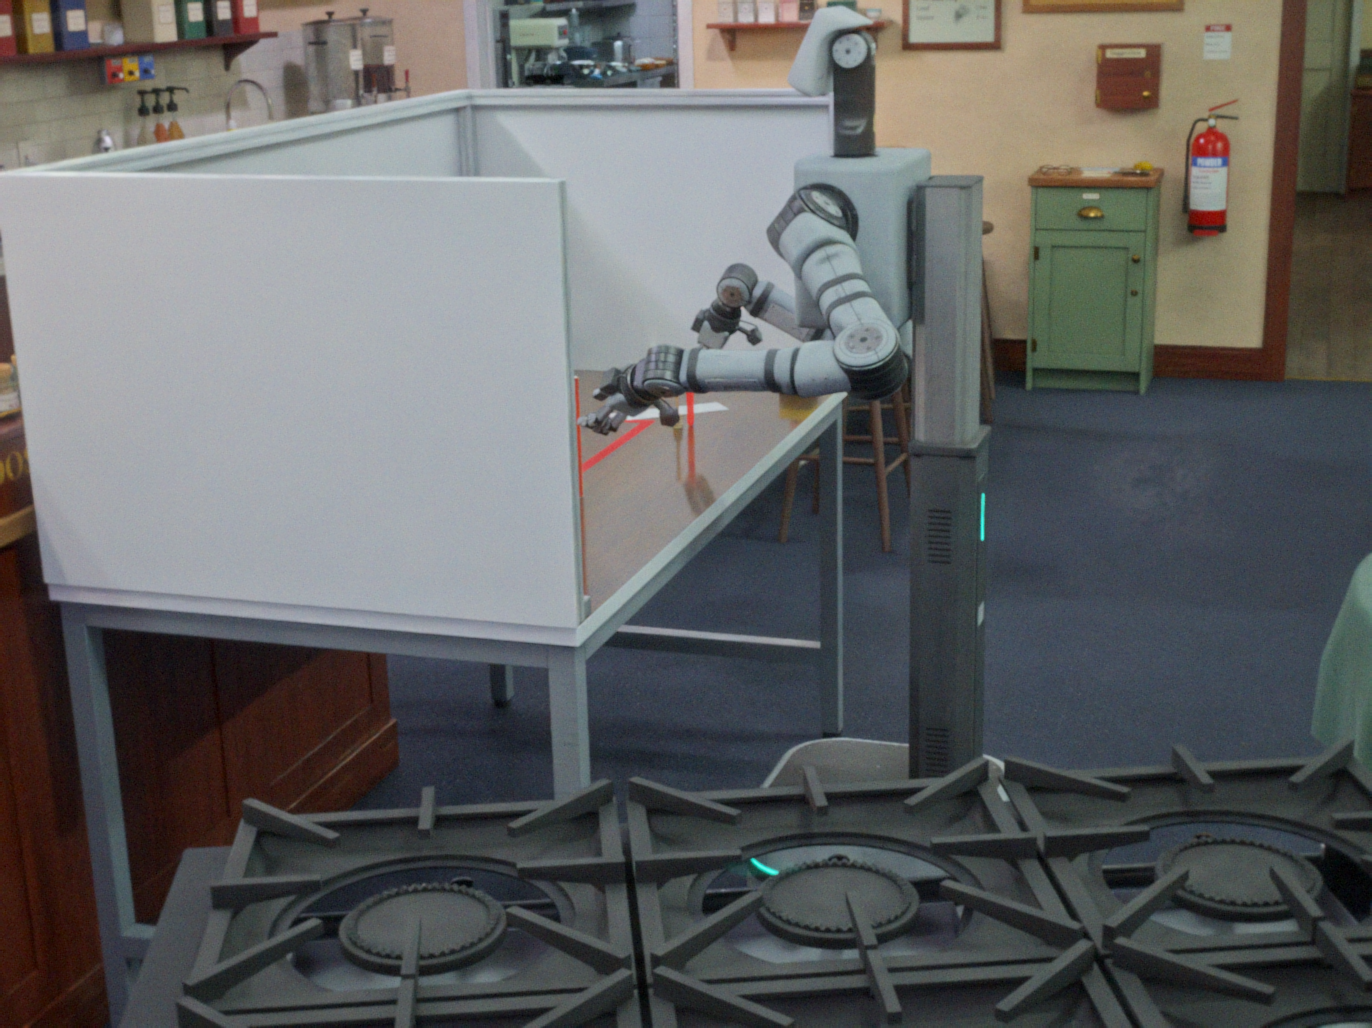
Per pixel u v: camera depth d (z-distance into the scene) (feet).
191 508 9.336
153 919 11.195
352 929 6.222
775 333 13.807
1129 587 17.585
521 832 6.547
